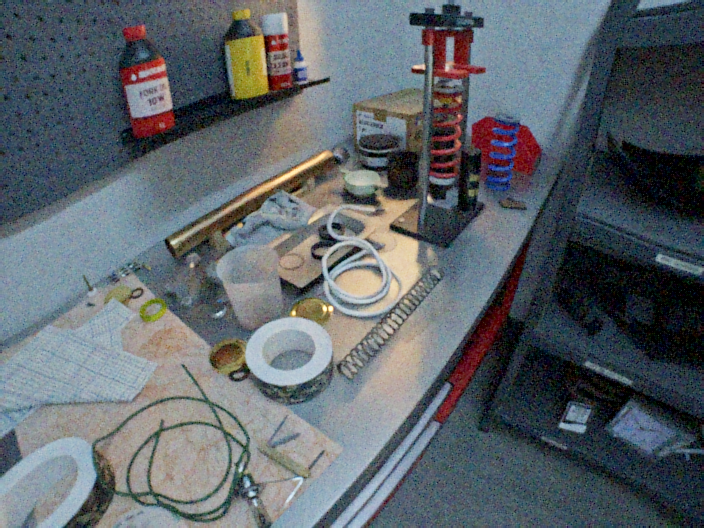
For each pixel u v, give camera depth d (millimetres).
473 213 845
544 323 972
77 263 670
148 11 575
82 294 686
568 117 1090
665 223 679
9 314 576
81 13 499
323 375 490
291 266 731
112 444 420
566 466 1141
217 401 493
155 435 433
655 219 693
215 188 929
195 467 407
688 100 846
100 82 577
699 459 977
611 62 526
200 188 891
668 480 933
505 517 1028
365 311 633
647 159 844
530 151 1118
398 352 561
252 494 357
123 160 669
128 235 763
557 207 1292
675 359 787
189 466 407
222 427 448
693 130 868
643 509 1005
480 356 1408
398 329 587
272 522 355
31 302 602
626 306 988
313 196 965
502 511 1047
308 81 937
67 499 323
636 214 712
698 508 885
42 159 528
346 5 1018
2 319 569
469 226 828
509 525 1004
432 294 659
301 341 554
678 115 872
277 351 557
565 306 978
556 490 1076
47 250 603
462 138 807
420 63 1336
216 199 945
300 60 875
